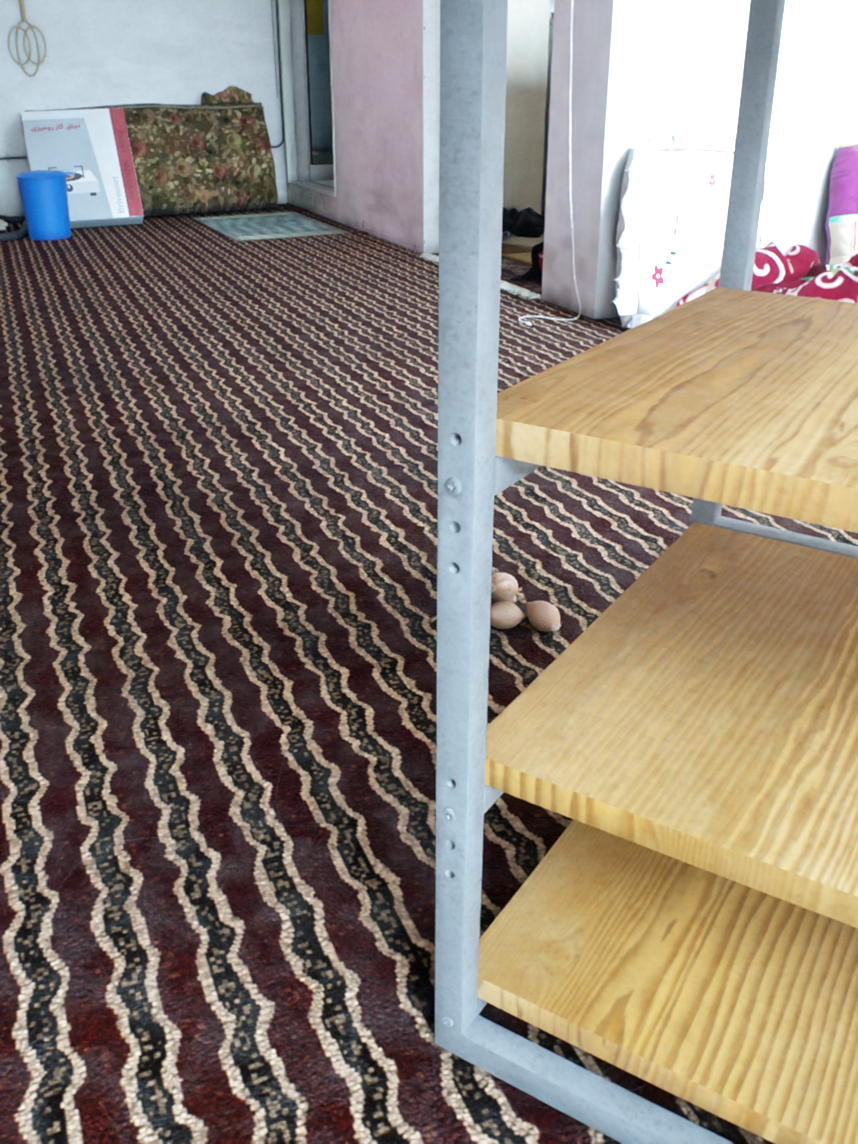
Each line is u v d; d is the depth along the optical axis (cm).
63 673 119.4
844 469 45.9
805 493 45.3
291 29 523.5
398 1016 75.6
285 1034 74.1
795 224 304.0
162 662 121.6
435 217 392.5
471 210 46.7
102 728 109.3
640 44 261.5
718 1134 66.6
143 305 311.2
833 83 288.7
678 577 85.1
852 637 75.9
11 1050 72.5
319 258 389.1
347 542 152.6
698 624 77.8
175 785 100.5
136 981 78.5
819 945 73.3
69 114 473.7
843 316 75.7
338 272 361.0
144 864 90.4
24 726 109.6
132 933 83.0
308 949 81.5
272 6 516.4
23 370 243.2
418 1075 71.0
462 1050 71.7
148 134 495.4
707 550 89.9
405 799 98.6
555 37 282.2
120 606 134.4
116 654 123.3
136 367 244.6
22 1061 71.7
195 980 78.6
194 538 154.1
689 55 268.0
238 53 519.7
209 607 134.2
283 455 187.4
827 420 52.5
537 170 444.8
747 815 57.7
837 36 282.7
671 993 69.6
